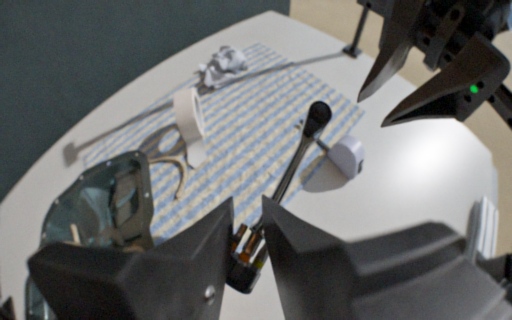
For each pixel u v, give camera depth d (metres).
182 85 0.470
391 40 0.092
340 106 0.412
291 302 0.050
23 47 0.298
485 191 0.280
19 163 0.429
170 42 0.698
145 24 0.577
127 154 0.287
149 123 0.405
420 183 0.308
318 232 0.053
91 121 0.431
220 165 0.342
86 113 0.587
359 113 0.400
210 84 0.459
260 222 0.096
